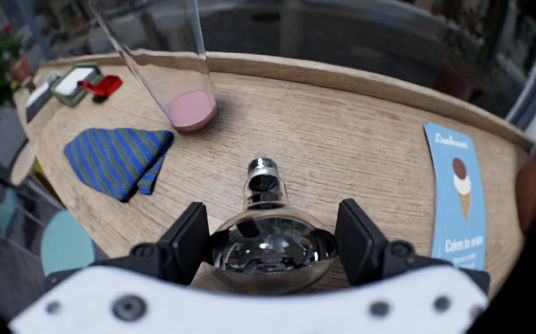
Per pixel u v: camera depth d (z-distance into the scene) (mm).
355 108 202
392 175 140
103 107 278
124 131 212
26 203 1071
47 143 242
